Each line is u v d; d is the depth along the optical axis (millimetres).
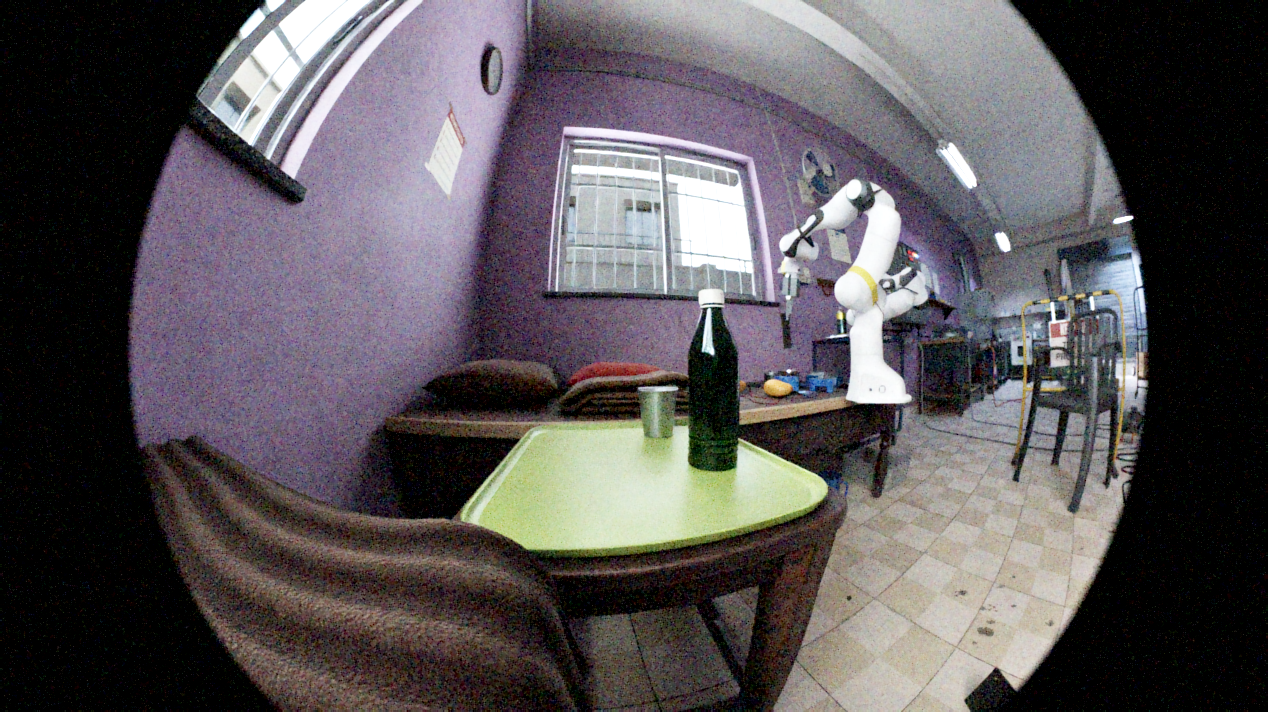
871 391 656
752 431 744
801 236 925
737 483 278
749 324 1689
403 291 638
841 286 698
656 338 1558
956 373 2574
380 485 468
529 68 1412
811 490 233
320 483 273
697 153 1794
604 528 201
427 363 802
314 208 252
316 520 72
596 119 1539
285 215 185
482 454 594
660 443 452
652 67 1662
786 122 1931
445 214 843
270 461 165
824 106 1925
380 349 537
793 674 268
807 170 1734
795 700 200
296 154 172
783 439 768
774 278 1751
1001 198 1701
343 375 393
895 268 1942
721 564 164
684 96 1701
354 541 75
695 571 160
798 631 192
